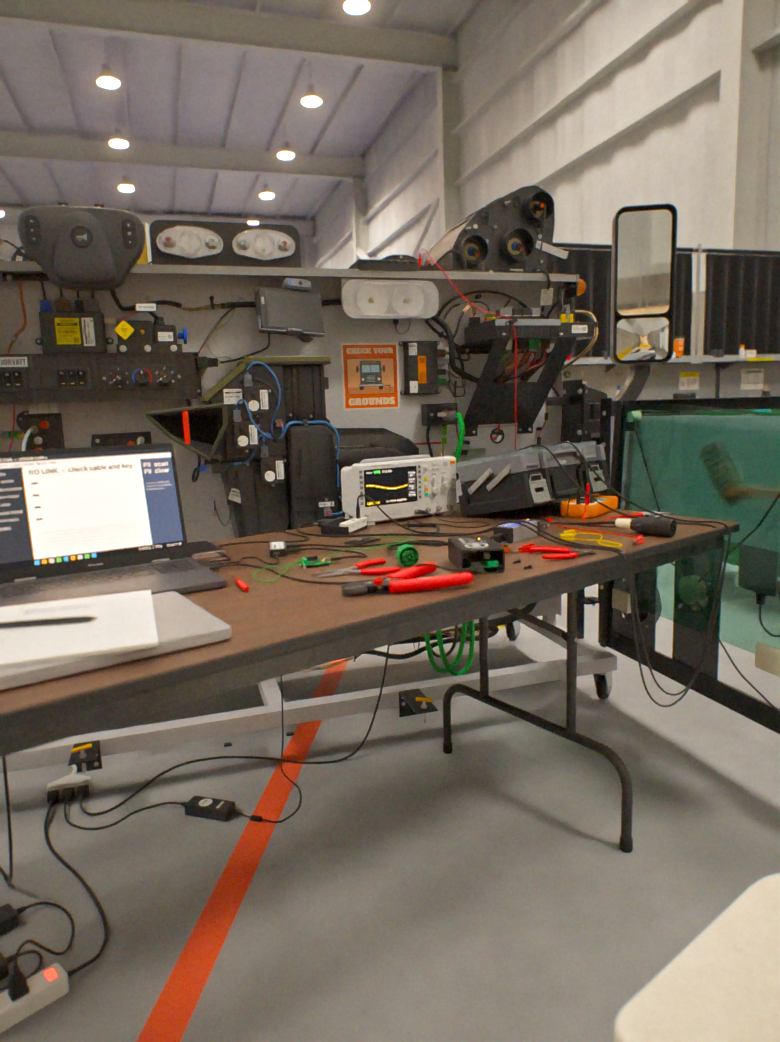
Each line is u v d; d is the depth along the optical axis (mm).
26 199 29161
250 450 2013
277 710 2050
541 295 2386
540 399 2424
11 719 745
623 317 2527
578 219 13018
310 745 2203
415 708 2026
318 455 2033
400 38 16813
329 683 2692
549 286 2362
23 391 1920
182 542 1431
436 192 19153
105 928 1440
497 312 2232
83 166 25540
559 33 12816
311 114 21718
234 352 2187
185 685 895
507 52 15000
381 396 2348
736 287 6764
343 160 25037
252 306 2170
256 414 1988
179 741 1973
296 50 16023
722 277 6697
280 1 15636
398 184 21434
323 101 20826
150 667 859
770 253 6822
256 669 954
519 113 14659
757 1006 700
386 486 1824
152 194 29092
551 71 13472
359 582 1181
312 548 1508
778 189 8855
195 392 2055
